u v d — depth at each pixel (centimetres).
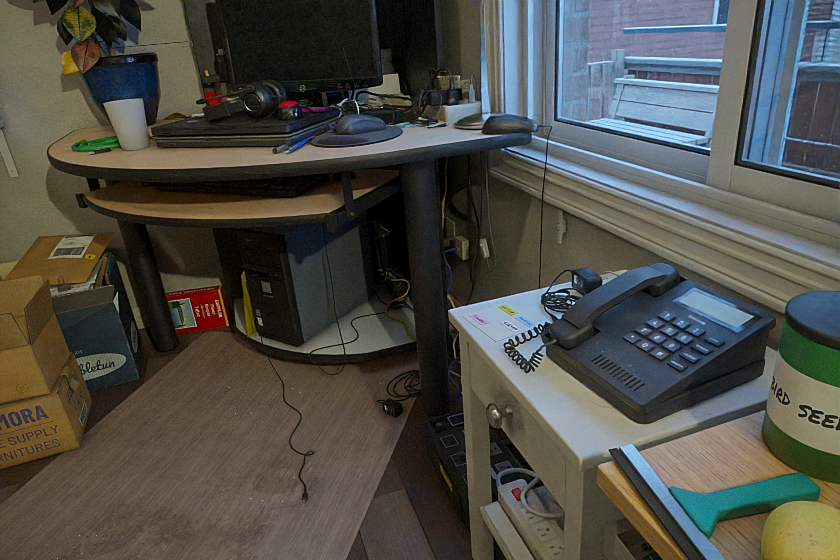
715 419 64.0
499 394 81.6
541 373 73.8
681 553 44.7
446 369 147.4
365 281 198.1
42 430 149.3
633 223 98.3
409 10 162.5
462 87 148.9
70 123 187.5
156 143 137.4
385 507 127.3
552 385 71.2
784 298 72.4
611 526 98.4
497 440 130.0
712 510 46.4
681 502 47.5
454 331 187.8
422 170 124.4
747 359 67.3
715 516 46.0
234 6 158.7
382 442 147.0
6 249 194.8
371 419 156.0
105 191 154.1
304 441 149.7
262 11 156.8
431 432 134.4
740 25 79.3
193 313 210.4
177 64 191.2
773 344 77.1
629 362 67.0
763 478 50.9
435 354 143.3
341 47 153.7
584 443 61.2
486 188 150.4
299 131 128.3
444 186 182.5
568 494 66.3
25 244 196.1
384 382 171.8
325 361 170.8
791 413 50.3
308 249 171.0
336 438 149.8
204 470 142.5
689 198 92.6
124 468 145.6
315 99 164.5
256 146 129.7
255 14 157.7
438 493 129.8
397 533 120.5
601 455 60.0
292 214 120.4
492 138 117.7
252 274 168.7
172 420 162.7
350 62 154.4
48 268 174.7
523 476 119.2
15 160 186.3
